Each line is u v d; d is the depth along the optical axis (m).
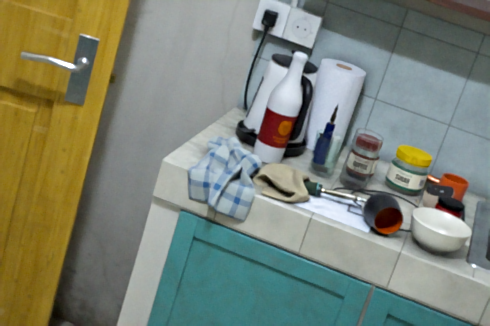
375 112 2.641
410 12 2.544
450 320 2.109
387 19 2.565
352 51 2.614
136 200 2.927
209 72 2.752
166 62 2.780
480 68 2.533
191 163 2.230
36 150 2.194
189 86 2.780
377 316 2.154
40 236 2.252
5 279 2.310
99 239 2.999
